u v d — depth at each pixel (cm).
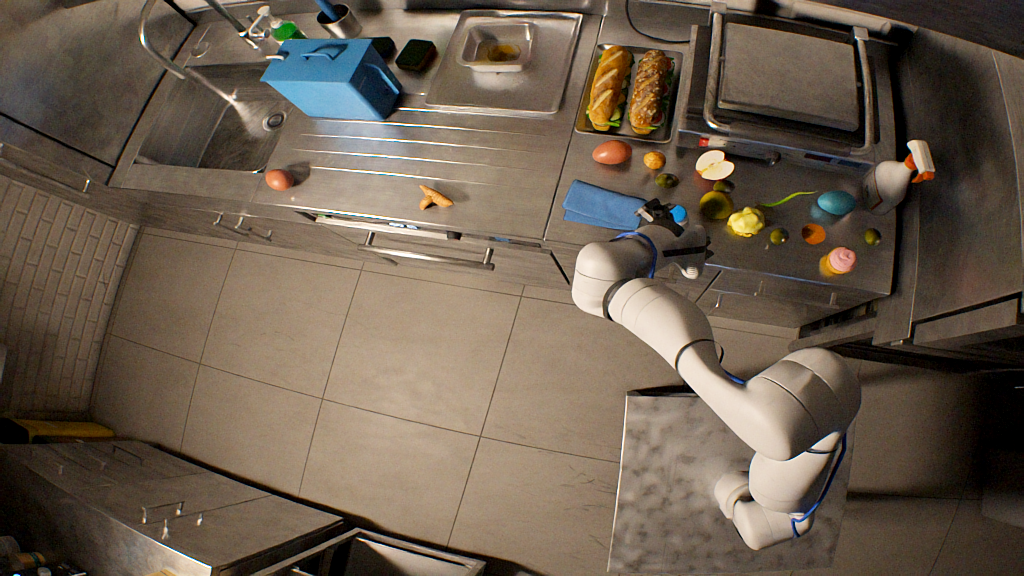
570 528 186.9
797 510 59.7
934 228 89.7
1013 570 142.1
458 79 132.7
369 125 134.4
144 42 111.3
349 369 215.6
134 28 137.1
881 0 37.2
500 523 191.7
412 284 218.9
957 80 80.0
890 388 176.8
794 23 112.9
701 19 122.4
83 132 134.6
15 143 113.1
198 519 146.8
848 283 105.8
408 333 214.7
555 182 122.2
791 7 109.4
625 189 119.0
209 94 169.8
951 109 83.5
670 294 61.1
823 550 94.2
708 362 51.5
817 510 96.9
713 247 112.9
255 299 230.4
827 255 107.9
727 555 98.2
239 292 232.7
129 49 139.0
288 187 131.3
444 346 211.0
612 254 68.4
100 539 122.7
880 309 110.9
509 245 137.4
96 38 125.4
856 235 107.5
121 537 121.6
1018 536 146.6
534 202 122.0
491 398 203.4
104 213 218.7
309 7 146.1
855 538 165.2
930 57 91.7
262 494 191.6
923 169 82.3
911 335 93.2
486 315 210.9
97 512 124.7
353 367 215.5
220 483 190.0
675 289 148.5
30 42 104.6
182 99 159.7
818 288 113.5
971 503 157.2
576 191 118.7
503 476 195.9
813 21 111.9
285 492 208.4
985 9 32.0
